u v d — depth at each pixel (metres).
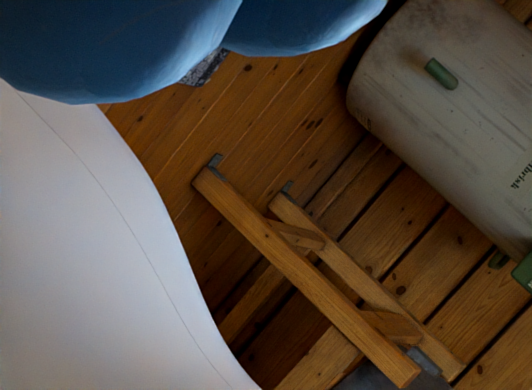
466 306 2.605
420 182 2.643
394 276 2.668
